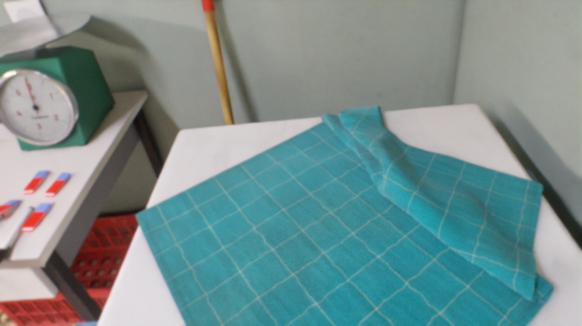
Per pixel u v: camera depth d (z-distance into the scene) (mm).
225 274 417
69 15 835
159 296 404
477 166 530
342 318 364
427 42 967
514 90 717
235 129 655
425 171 523
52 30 787
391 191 467
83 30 896
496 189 492
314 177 530
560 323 350
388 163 487
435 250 419
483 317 353
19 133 769
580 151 540
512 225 443
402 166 497
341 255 423
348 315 366
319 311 371
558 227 440
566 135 569
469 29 904
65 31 774
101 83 872
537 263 404
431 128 617
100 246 1263
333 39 949
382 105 1066
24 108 757
